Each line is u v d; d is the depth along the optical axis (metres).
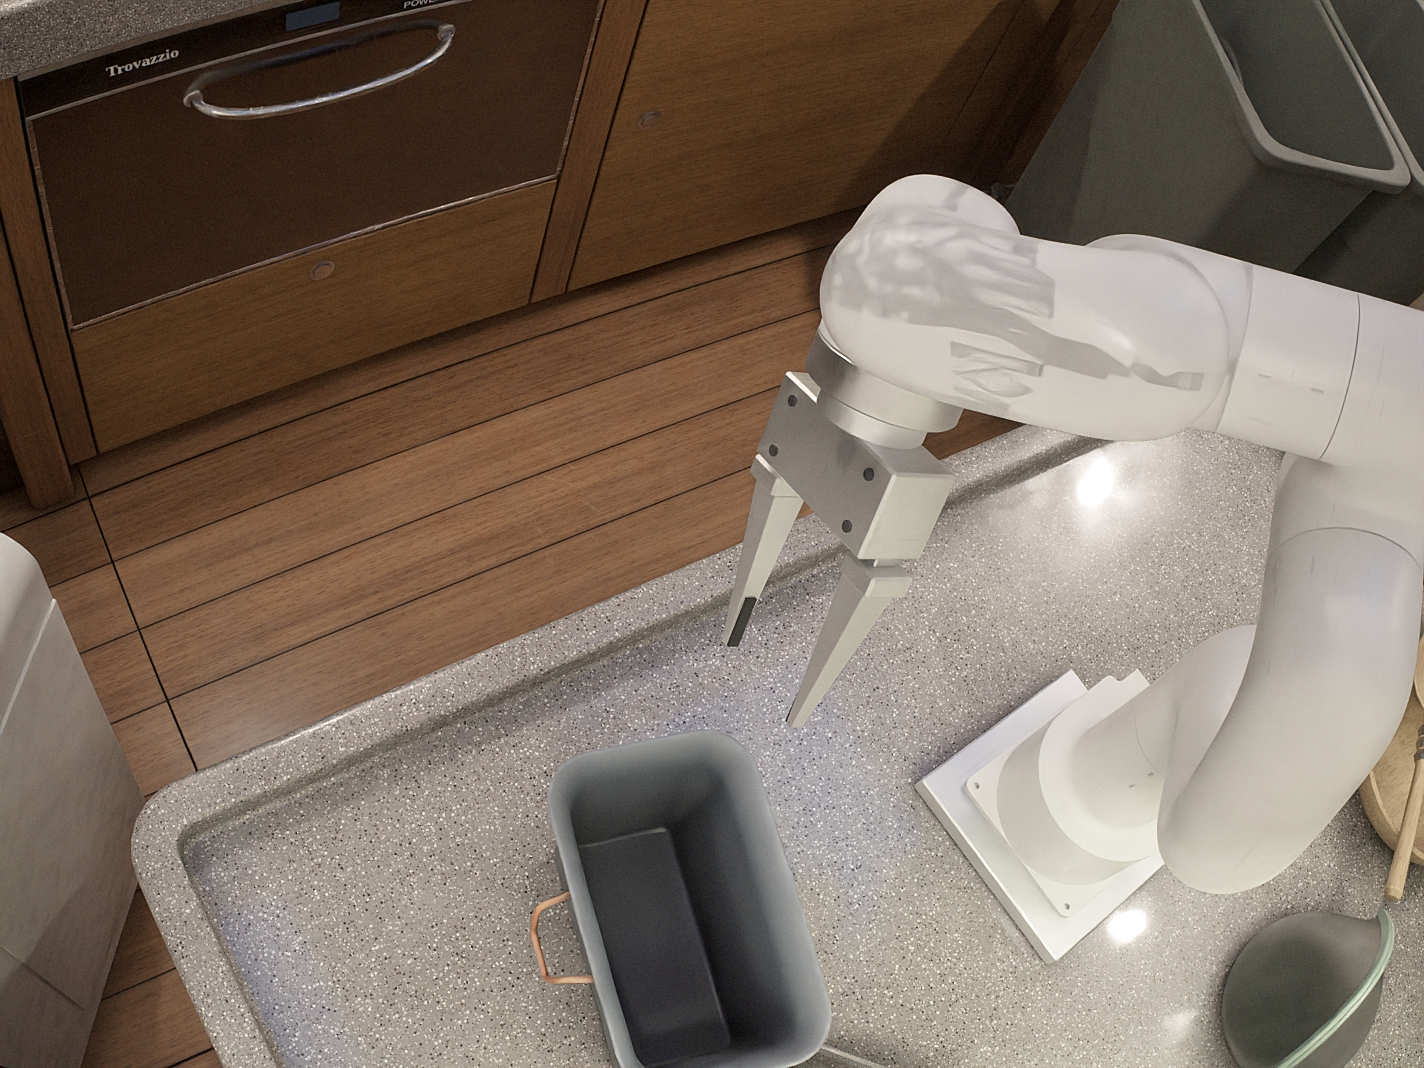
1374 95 1.707
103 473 1.932
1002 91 2.300
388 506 2.029
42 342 1.581
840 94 2.062
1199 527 1.200
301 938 0.860
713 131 1.984
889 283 0.541
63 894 1.290
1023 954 0.980
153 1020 1.623
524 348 2.211
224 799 0.857
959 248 0.532
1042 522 1.155
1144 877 1.011
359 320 1.944
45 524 1.874
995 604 1.107
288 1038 0.828
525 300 2.142
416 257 1.883
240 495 1.975
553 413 2.170
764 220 2.306
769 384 2.299
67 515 1.889
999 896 0.989
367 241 1.788
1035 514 1.157
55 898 1.263
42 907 1.222
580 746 0.968
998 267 0.527
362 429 2.074
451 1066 0.848
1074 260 0.525
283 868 0.877
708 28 1.751
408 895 0.891
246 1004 0.806
